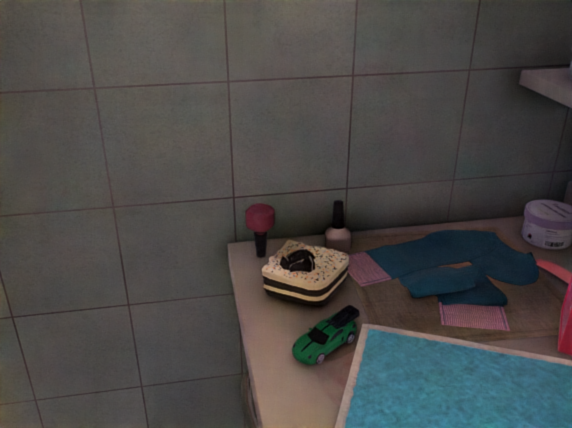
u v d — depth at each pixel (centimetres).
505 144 76.4
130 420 87.1
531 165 78.7
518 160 77.9
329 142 71.7
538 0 68.1
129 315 78.3
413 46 67.9
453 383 51.4
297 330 58.5
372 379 51.7
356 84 68.9
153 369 83.4
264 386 51.5
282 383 51.8
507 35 69.4
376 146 73.1
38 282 73.5
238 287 65.4
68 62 61.9
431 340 56.5
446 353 55.0
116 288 76.0
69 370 80.8
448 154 75.6
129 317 78.5
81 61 62.1
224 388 87.5
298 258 62.2
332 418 48.2
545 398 49.7
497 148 76.5
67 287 74.6
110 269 74.5
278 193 73.8
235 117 68.1
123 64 63.0
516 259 69.3
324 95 68.8
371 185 75.7
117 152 67.5
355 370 52.9
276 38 64.7
